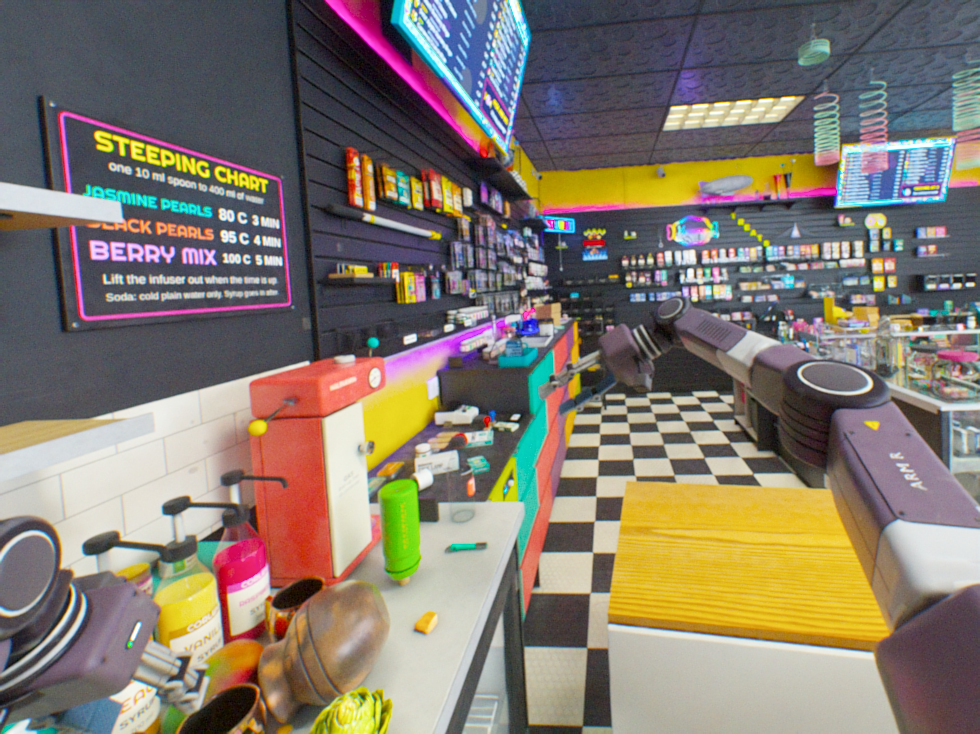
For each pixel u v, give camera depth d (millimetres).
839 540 1121
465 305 2448
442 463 1406
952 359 1727
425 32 1324
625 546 1143
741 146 4817
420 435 1783
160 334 804
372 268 1502
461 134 2580
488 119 2020
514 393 2016
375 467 1479
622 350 692
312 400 830
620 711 903
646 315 5404
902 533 259
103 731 376
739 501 1339
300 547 847
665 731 886
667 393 5403
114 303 721
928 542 250
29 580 252
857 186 4794
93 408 695
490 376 2021
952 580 225
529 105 3425
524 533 1697
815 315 5242
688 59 2838
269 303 1050
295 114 1181
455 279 2154
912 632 221
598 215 5391
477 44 1719
